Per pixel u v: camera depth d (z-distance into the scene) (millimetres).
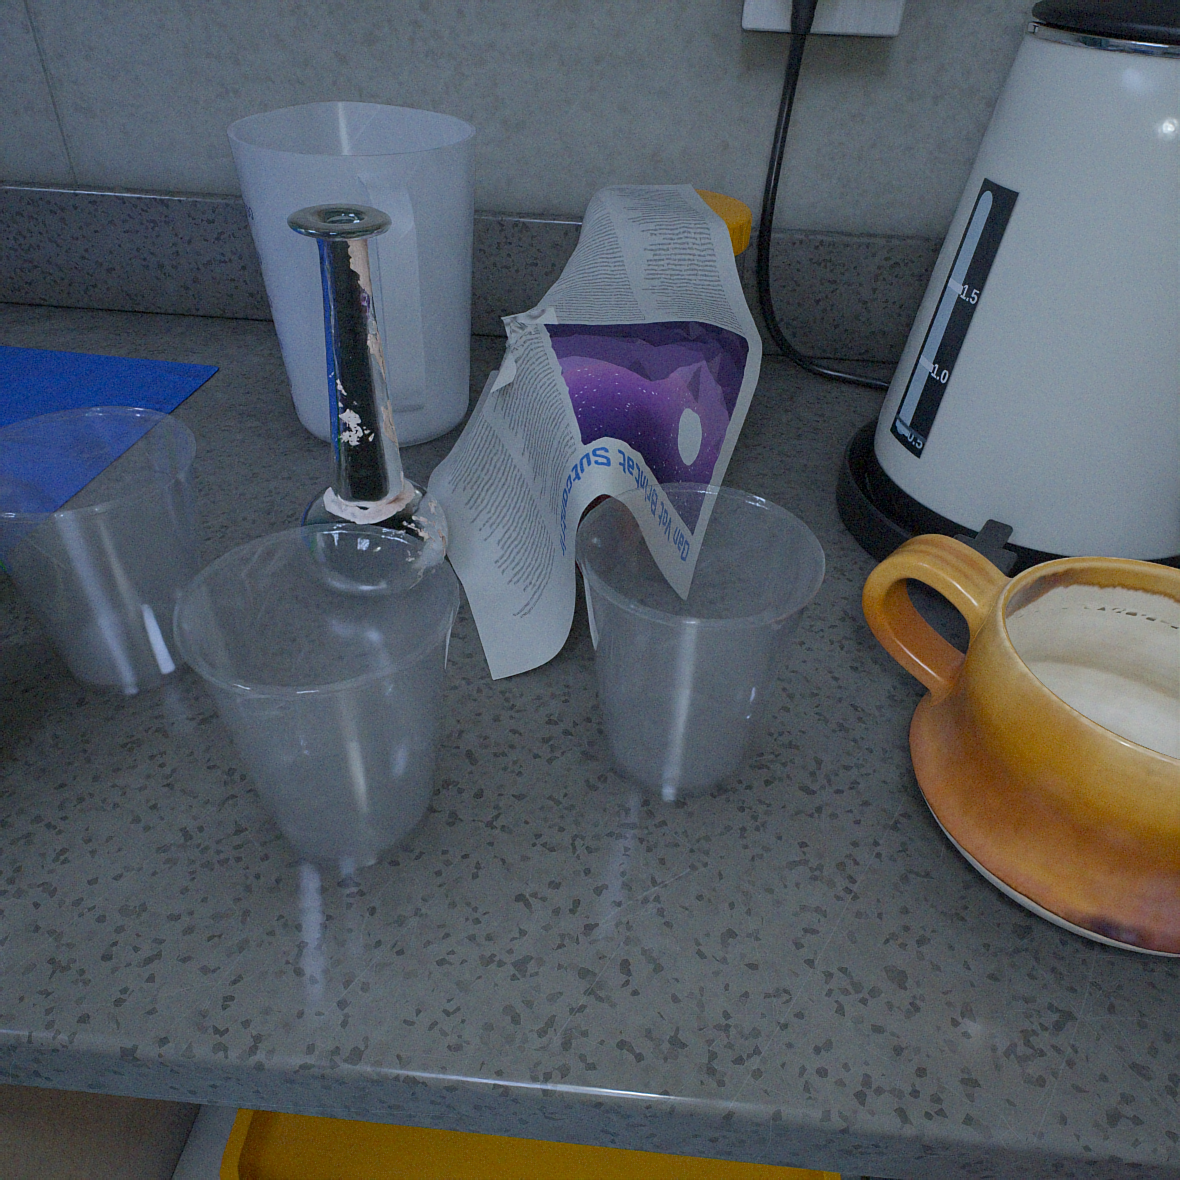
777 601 405
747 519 457
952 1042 250
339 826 300
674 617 393
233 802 306
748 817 309
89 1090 257
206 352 594
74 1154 451
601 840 299
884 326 603
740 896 284
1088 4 322
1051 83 330
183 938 267
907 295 591
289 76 561
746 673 366
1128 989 264
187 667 358
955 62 527
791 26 486
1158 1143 232
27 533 424
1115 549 378
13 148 599
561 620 359
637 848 297
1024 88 343
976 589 286
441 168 584
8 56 567
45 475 465
